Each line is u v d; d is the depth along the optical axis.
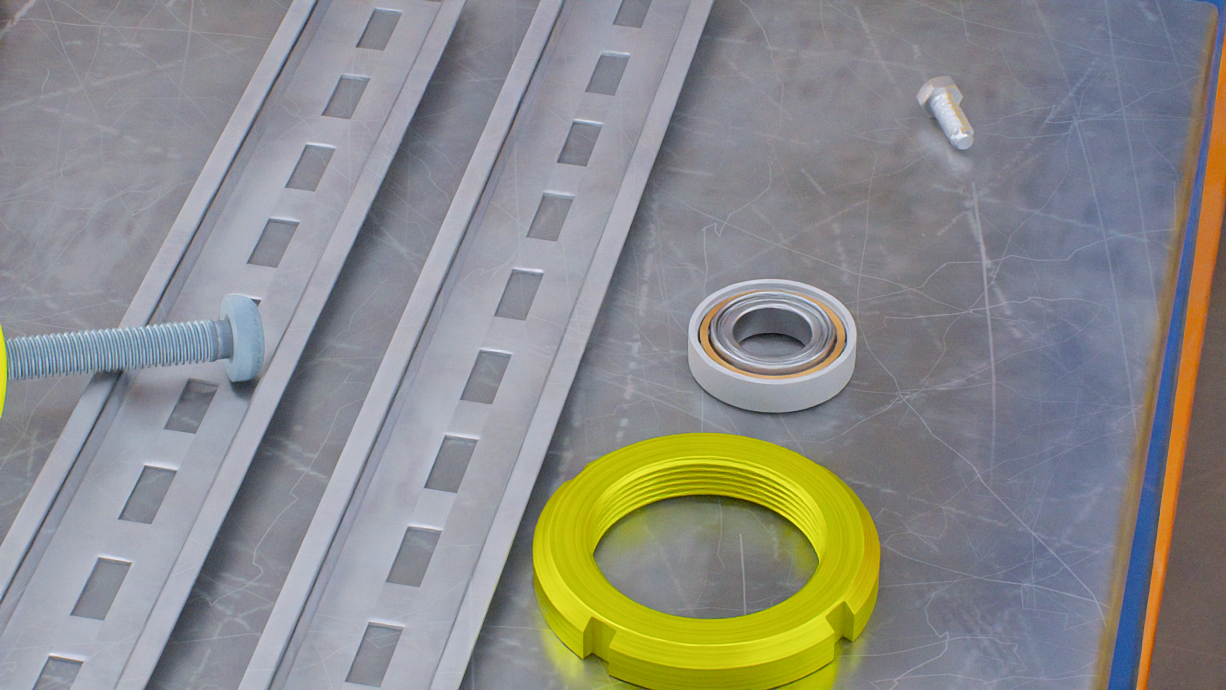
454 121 0.719
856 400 0.651
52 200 0.698
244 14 0.748
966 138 0.708
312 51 0.736
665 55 0.735
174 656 0.599
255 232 0.688
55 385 0.654
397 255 0.684
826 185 0.702
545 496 0.630
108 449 0.639
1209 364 1.909
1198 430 1.867
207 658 0.599
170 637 0.602
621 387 0.654
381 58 0.734
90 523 0.623
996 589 0.612
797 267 0.681
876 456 0.639
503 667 0.597
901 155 0.710
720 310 0.659
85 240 0.688
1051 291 0.676
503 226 0.690
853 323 0.657
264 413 0.636
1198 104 0.724
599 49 0.737
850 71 0.732
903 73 0.732
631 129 0.715
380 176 0.692
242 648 0.600
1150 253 0.685
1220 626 1.752
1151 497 0.897
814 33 0.743
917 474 0.635
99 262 0.683
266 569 0.616
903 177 0.704
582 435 0.643
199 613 0.607
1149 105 0.723
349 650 0.599
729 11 0.749
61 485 0.621
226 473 0.624
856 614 0.598
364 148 0.710
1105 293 0.675
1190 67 0.733
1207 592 1.771
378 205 0.697
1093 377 0.656
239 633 0.603
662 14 0.747
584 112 0.719
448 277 0.669
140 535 0.621
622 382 0.655
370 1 0.750
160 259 0.671
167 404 0.648
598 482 0.619
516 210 0.694
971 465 0.637
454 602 0.608
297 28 0.731
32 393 0.652
